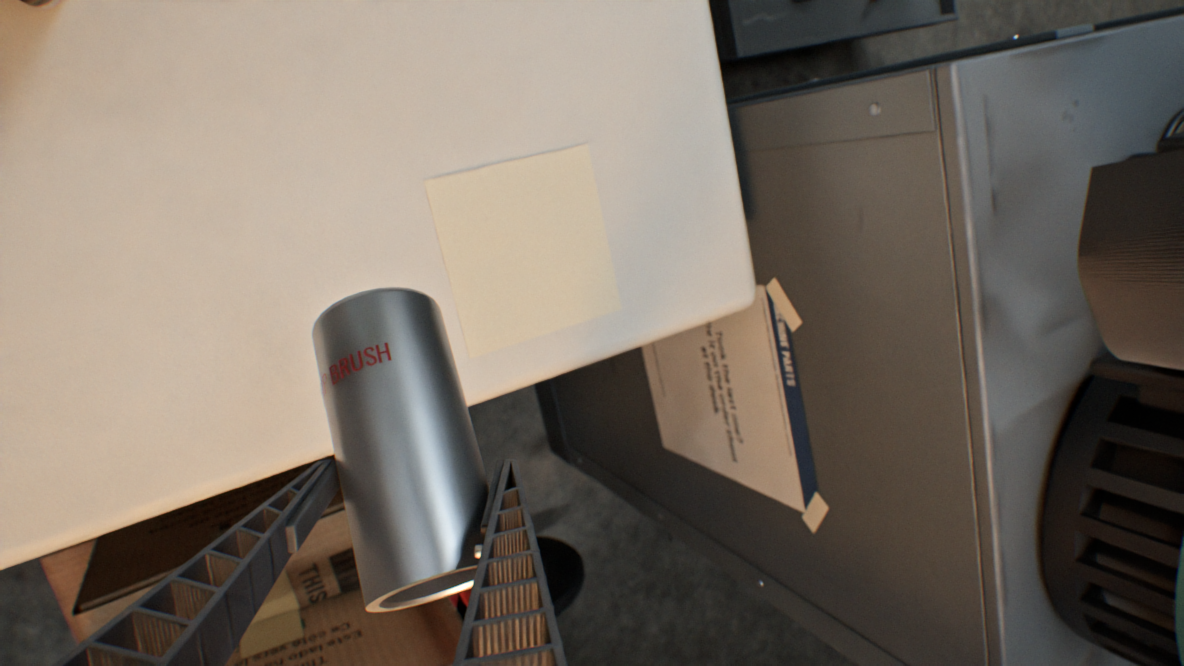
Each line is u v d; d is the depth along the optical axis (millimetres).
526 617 127
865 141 508
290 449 436
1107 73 500
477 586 136
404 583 165
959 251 467
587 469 1194
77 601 587
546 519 1347
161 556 635
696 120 528
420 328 195
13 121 359
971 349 480
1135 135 522
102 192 379
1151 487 459
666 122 518
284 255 422
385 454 176
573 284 501
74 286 379
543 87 476
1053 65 474
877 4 1292
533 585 138
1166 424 488
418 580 164
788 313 635
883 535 609
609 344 521
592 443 1145
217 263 407
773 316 655
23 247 367
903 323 526
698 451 849
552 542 1260
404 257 452
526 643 129
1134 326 385
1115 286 381
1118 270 376
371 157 436
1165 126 538
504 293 481
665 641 1499
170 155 391
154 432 404
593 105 493
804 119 550
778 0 1201
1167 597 449
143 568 620
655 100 512
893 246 513
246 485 754
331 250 433
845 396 602
